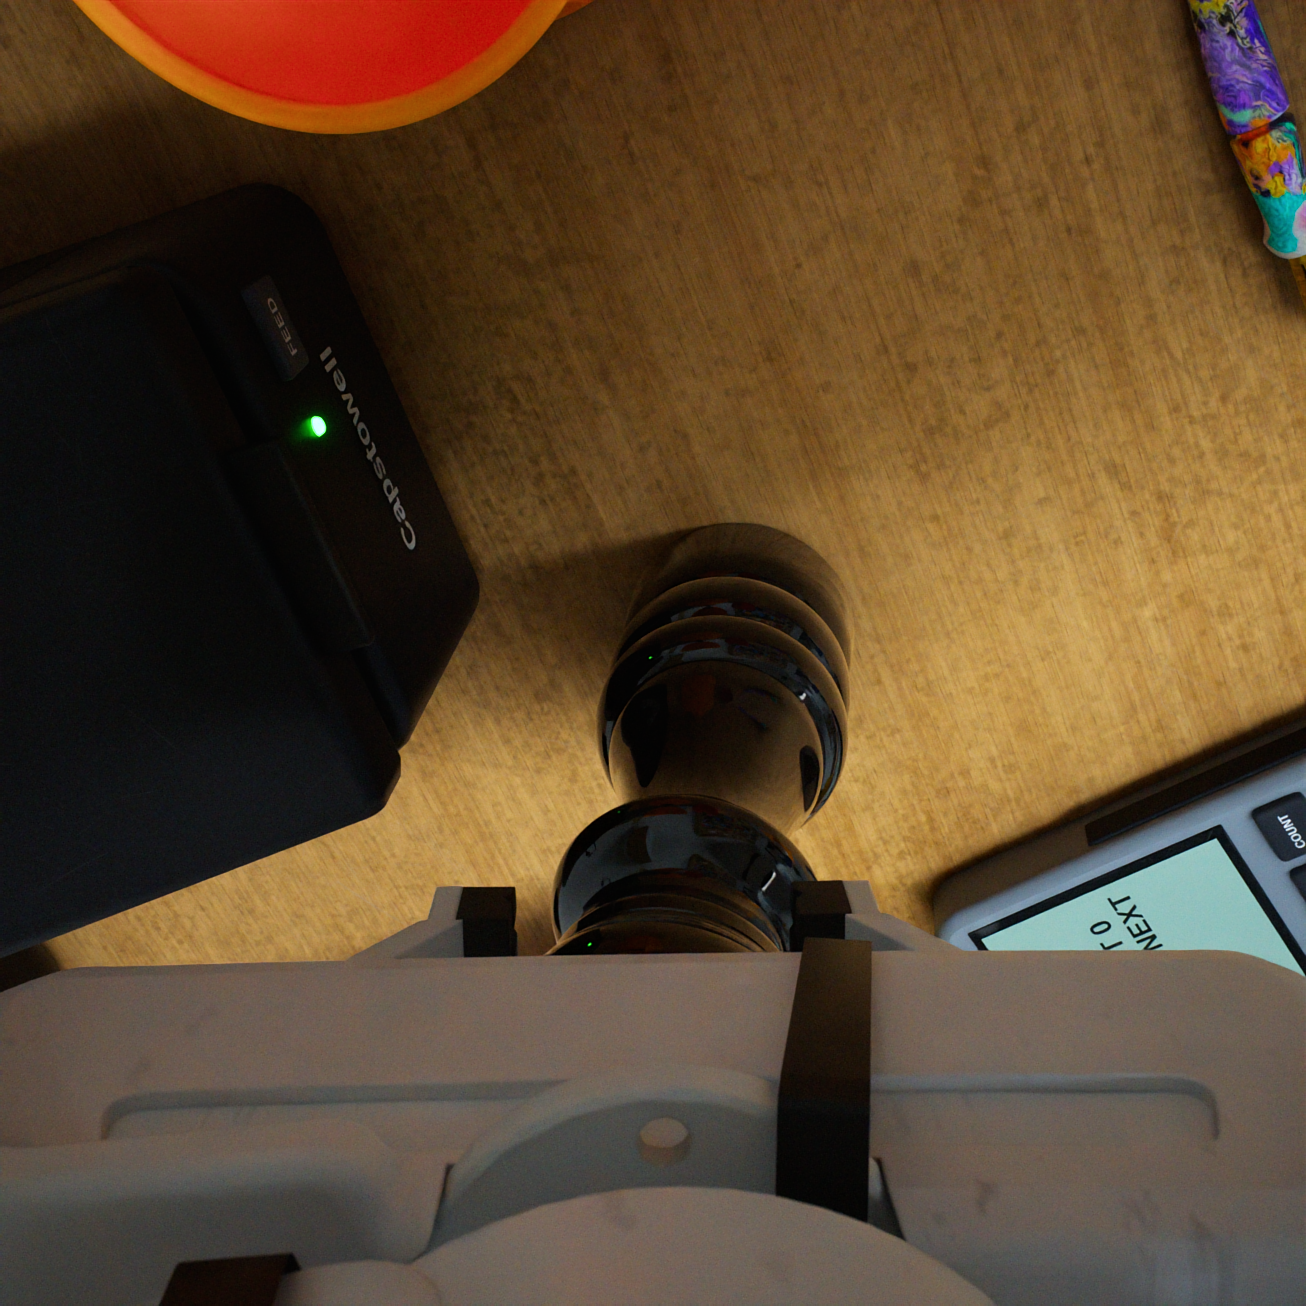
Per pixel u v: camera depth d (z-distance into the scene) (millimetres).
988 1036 226
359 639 357
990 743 467
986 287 407
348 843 515
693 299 418
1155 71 380
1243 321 403
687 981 241
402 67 299
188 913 537
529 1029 228
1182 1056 221
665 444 437
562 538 455
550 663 474
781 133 396
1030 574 441
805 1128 185
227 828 368
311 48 304
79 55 411
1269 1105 210
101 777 360
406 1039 226
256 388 359
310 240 404
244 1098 216
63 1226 181
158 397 329
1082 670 452
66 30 409
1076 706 458
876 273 409
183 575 344
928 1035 226
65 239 434
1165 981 241
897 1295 141
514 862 510
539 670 476
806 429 430
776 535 441
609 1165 189
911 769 474
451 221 417
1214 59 366
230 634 350
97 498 336
